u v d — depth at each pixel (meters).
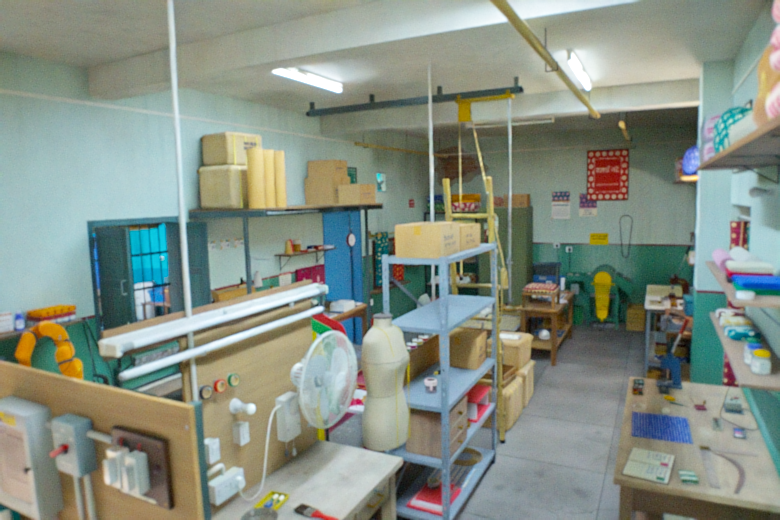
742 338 2.742
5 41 3.192
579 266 9.053
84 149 3.931
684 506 2.302
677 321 5.259
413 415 3.406
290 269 6.249
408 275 9.211
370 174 7.906
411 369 3.845
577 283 9.099
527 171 9.268
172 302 4.851
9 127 3.443
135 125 4.321
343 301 6.359
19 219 3.525
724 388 3.416
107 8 2.753
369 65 4.190
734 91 4.024
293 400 2.553
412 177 9.246
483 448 4.332
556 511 3.581
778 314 2.499
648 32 3.427
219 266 5.227
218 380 2.174
